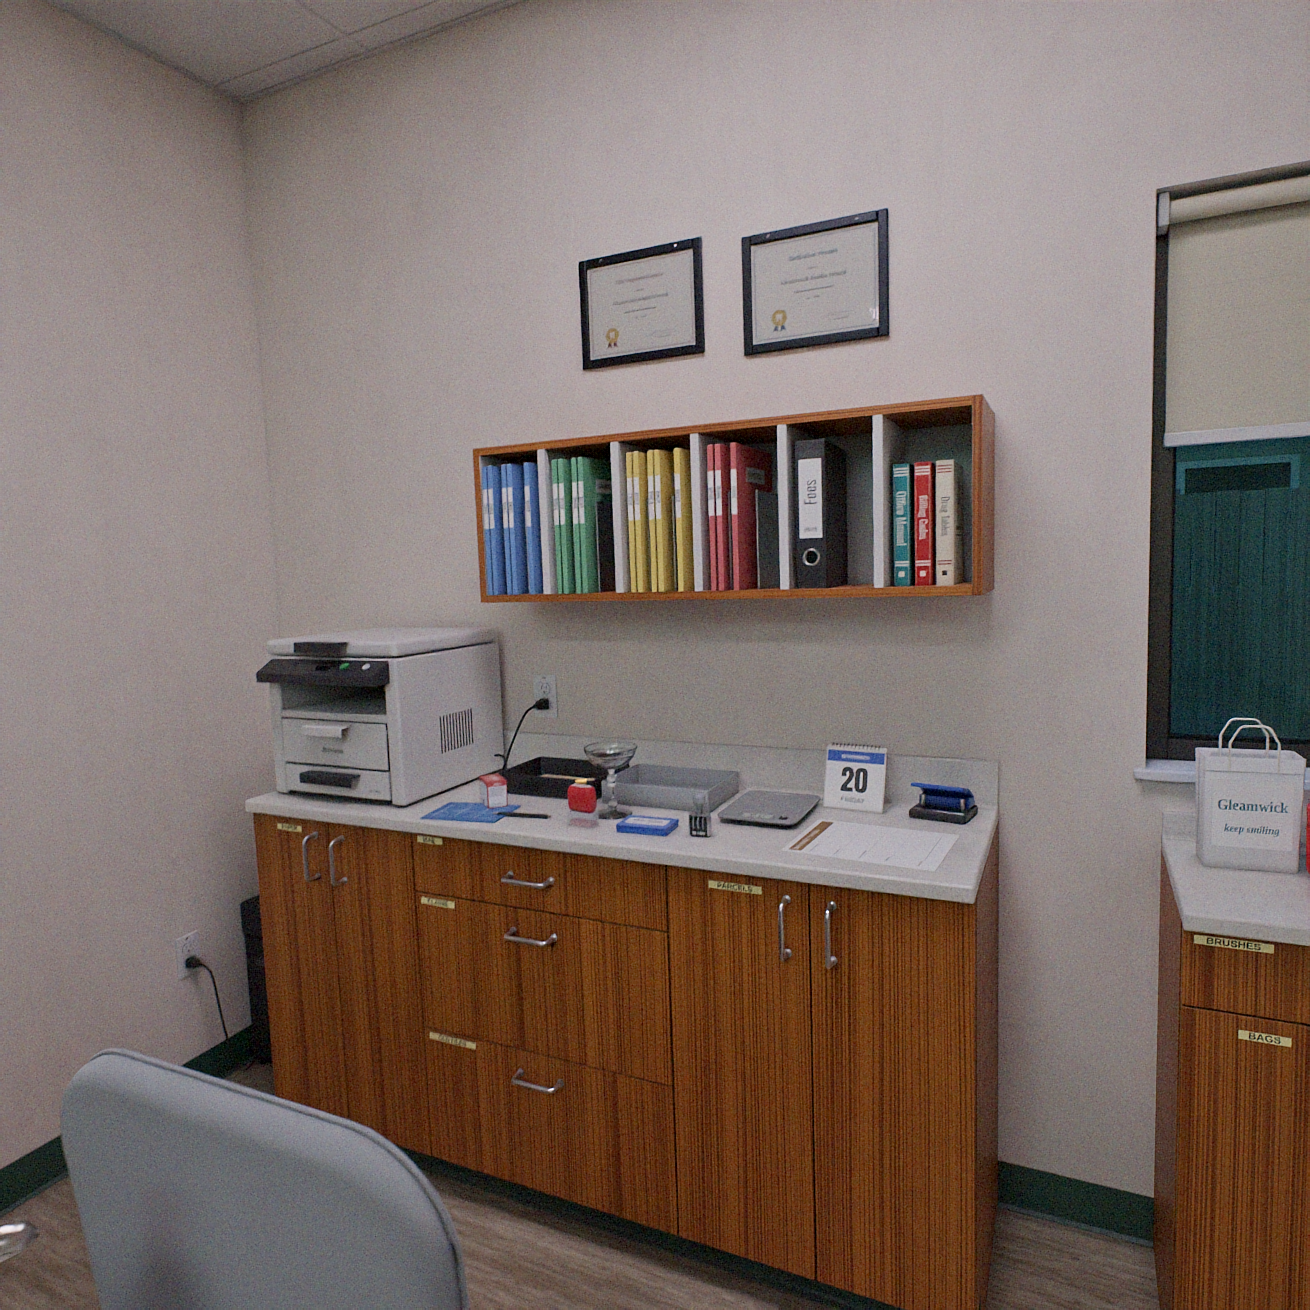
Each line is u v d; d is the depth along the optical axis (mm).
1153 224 1657
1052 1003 1875
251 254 2637
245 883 2640
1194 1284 1443
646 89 2056
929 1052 1512
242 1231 702
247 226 2623
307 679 2046
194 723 2482
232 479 2585
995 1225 1902
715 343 2047
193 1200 723
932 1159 1529
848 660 1988
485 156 2259
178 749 2438
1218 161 1604
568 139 2154
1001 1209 1947
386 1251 635
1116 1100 1840
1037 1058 1899
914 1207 1552
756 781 2094
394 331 2439
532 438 2284
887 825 1776
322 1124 678
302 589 2686
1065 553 1777
